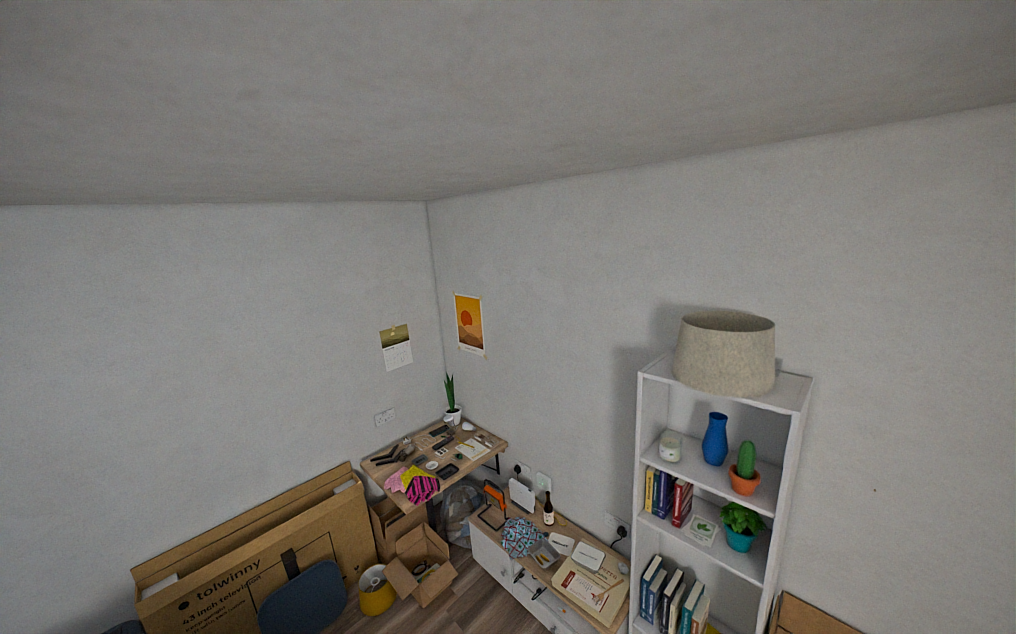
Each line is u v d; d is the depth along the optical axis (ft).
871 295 3.398
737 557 4.133
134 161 2.550
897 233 3.189
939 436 3.298
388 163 3.311
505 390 7.724
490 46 1.250
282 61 1.253
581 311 5.820
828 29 1.300
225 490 6.264
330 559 7.219
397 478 6.916
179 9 0.938
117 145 2.127
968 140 2.811
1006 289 2.848
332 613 6.890
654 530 5.406
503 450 8.220
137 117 1.693
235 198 5.203
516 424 7.730
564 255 5.799
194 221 5.468
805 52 1.488
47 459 4.785
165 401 5.536
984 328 2.970
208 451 6.011
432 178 4.545
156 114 1.672
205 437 5.955
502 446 7.971
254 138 2.183
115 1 0.890
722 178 4.024
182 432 5.735
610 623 5.259
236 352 6.084
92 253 4.799
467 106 1.868
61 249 4.610
